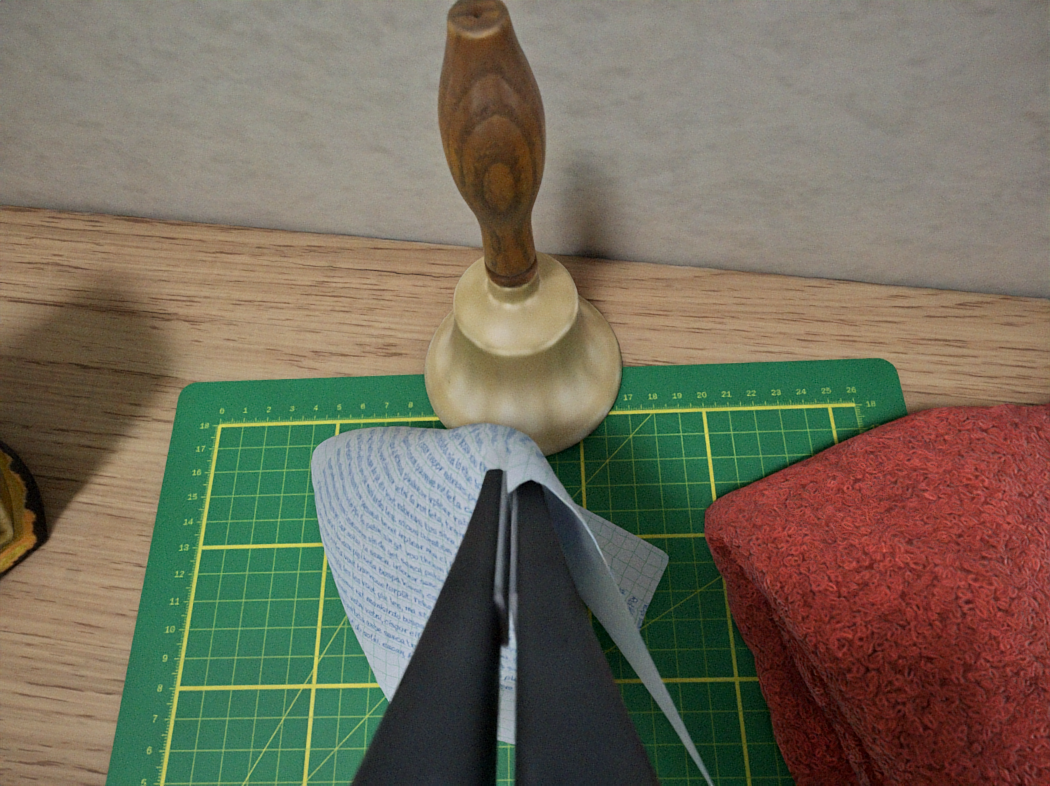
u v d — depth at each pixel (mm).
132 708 236
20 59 236
